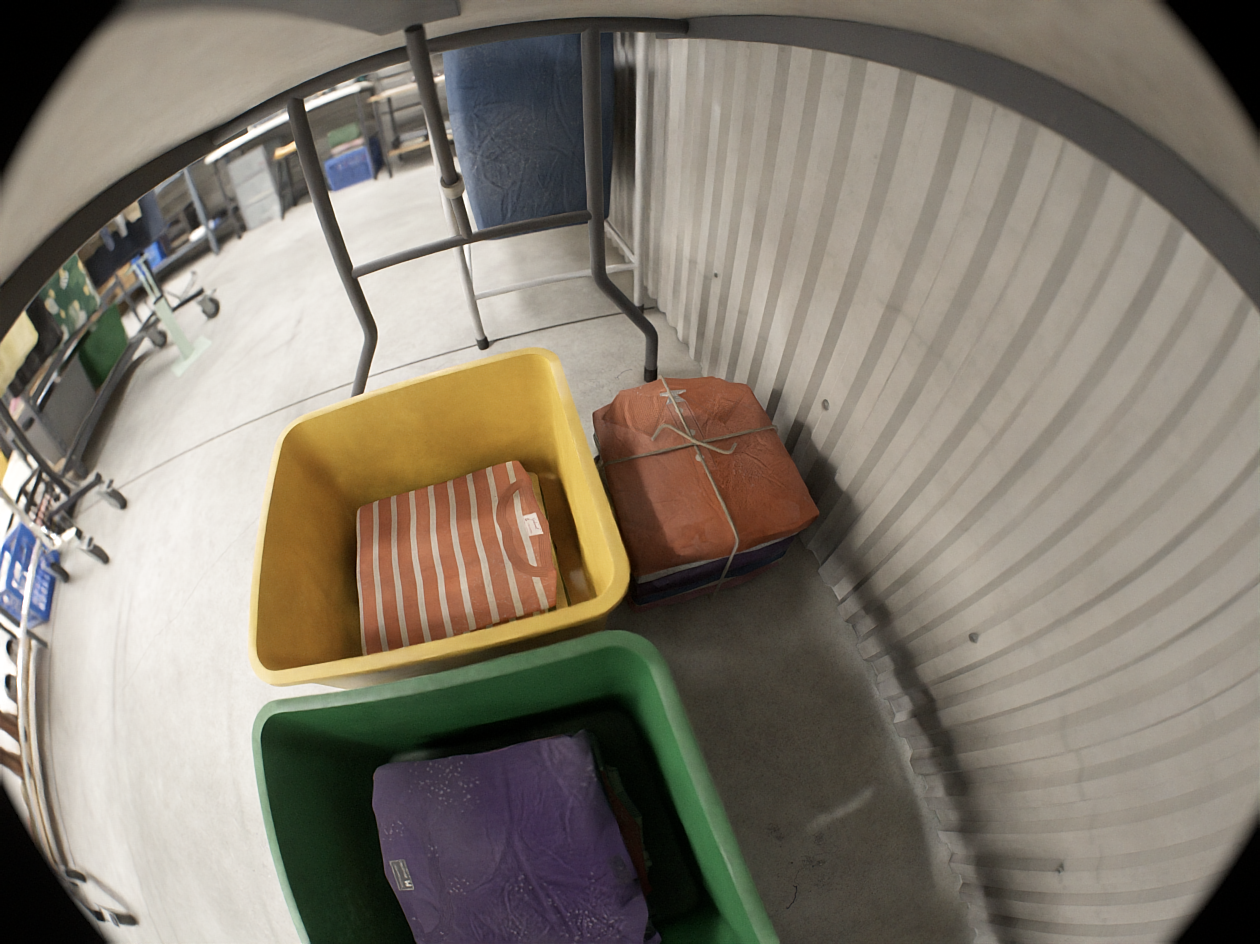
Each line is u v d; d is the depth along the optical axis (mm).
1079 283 188
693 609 642
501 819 334
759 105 451
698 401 607
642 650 366
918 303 359
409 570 564
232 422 865
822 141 372
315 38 122
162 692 443
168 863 215
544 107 627
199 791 357
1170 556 146
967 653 369
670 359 967
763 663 592
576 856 317
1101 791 165
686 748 317
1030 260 216
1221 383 87
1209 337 86
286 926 256
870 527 513
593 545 517
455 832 320
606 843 329
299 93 276
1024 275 226
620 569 411
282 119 1465
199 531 670
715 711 553
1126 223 124
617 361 960
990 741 335
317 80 275
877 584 519
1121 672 184
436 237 1415
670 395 606
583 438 503
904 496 443
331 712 323
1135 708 155
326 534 564
